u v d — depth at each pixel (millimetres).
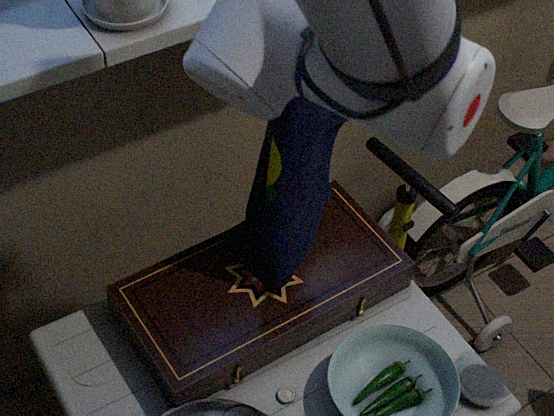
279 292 1369
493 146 2255
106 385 1314
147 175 1603
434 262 2106
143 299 1350
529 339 1960
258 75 713
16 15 1192
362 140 1908
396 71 567
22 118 1356
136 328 1312
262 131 1700
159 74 1452
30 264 1591
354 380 1322
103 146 1493
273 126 1268
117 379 1322
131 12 1166
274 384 1326
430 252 2128
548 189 1976
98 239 1648
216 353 1287
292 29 699
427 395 1308
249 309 1344
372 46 528
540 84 2174
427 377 1325
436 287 2004
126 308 1337
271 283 1370
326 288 1377
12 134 1367
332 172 1927
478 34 1880
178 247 1803
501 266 2105
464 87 647
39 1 1217
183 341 1299
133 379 1323
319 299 1362
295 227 1302
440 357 1317
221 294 1362
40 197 1492
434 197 1481
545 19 1986
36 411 1793
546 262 1942
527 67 2084
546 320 1998
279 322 1329
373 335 1344
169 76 1468
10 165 1407
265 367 1346
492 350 1936
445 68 597
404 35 523
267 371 1341
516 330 1976
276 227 1288
